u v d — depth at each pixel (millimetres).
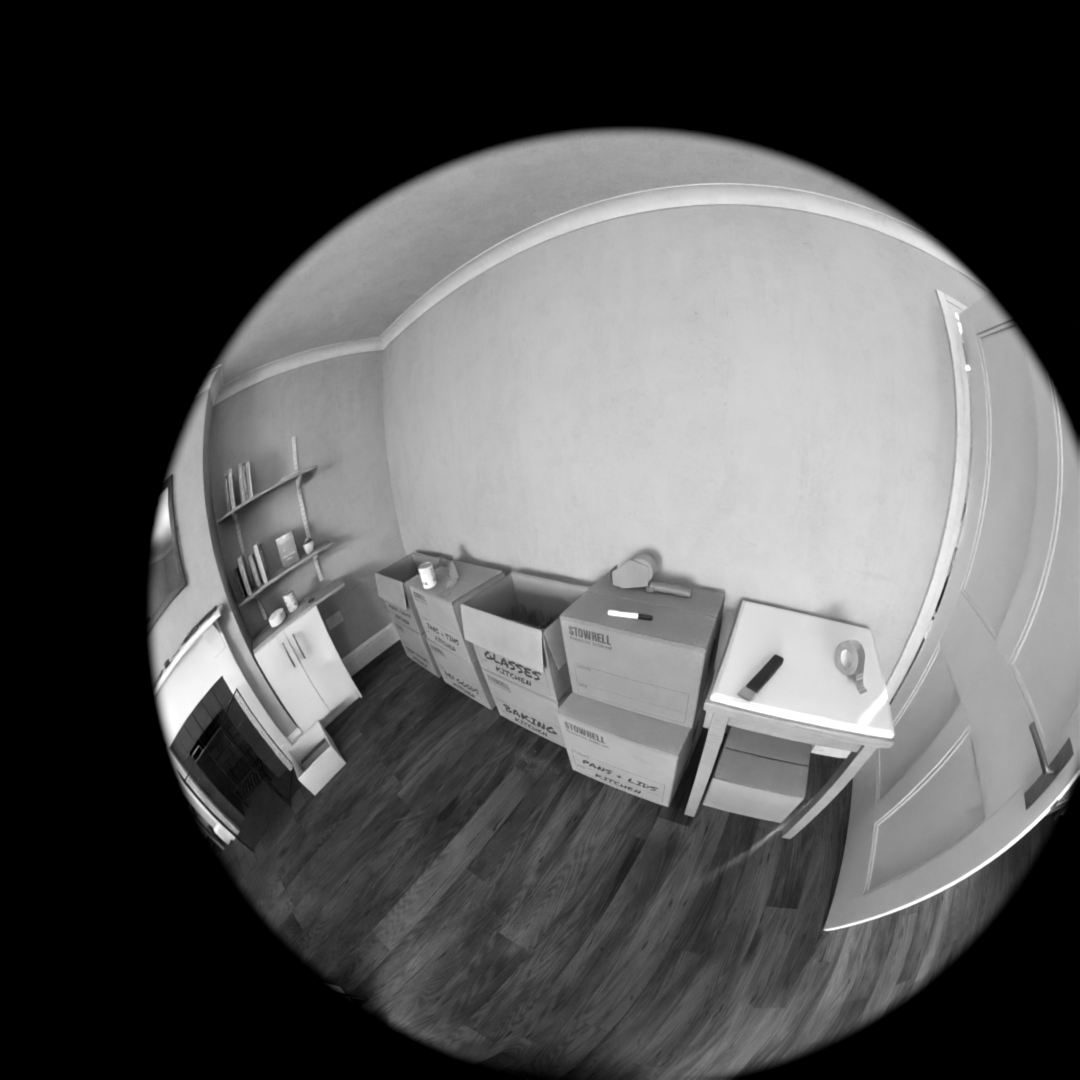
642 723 1055
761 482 901
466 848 917
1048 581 169
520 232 529
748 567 1060
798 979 353
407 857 798
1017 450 208
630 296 710
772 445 826
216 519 477
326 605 1491
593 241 579
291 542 1064
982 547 472
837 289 415
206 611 415
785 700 686
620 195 346
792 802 916
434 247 422
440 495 1578
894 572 804
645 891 824
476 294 841
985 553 456
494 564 1628
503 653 1184
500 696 1455
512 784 1226
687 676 917
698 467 968
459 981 355
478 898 729
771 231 352
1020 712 214
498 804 1129
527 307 837
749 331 651
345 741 1245
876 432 637
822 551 909
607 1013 342
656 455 1006
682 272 594
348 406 1197
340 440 1260
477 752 1359
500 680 1369
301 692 1101
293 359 550
